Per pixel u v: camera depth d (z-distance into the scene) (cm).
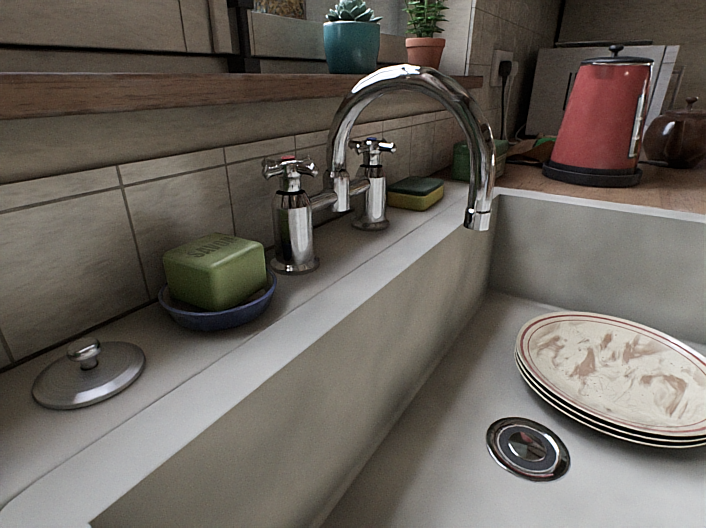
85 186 30.6
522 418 49.8
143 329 33.3
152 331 33.0
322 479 37.9
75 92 26.3
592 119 74.0
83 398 25.4
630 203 66.4
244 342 31.8
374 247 49.3
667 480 42.1
